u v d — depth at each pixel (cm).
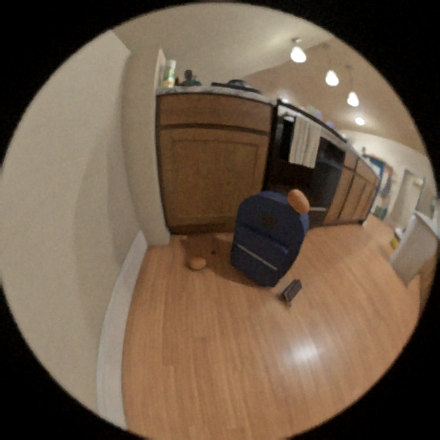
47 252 10.7
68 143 13.3
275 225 44.3
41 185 8.3
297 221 38.0
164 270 63.7
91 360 9.9
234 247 60.3
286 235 42.4
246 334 38.6
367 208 104.5
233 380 22.4
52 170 10.8
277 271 51.1
